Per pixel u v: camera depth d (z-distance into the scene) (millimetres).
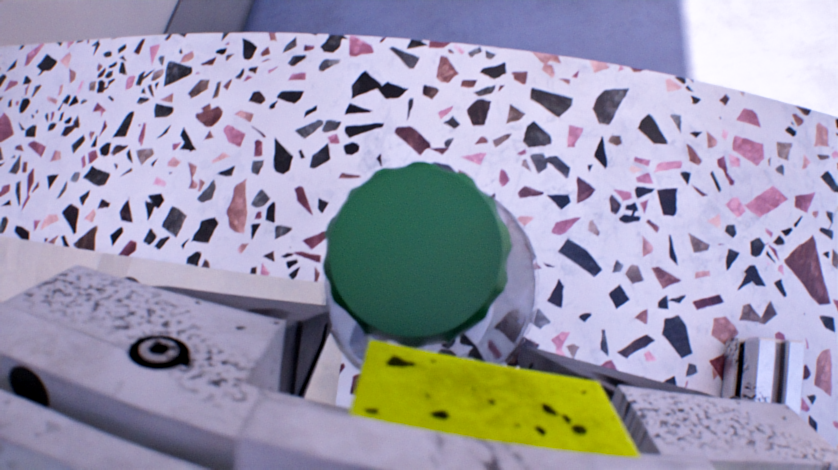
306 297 231
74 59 281
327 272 81
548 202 235
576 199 234
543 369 118
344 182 244
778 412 75
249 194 246
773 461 59
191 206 246
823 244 220
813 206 225
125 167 255
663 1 1232
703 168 234
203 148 254
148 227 245
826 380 203
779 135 236
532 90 250
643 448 64
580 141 241
